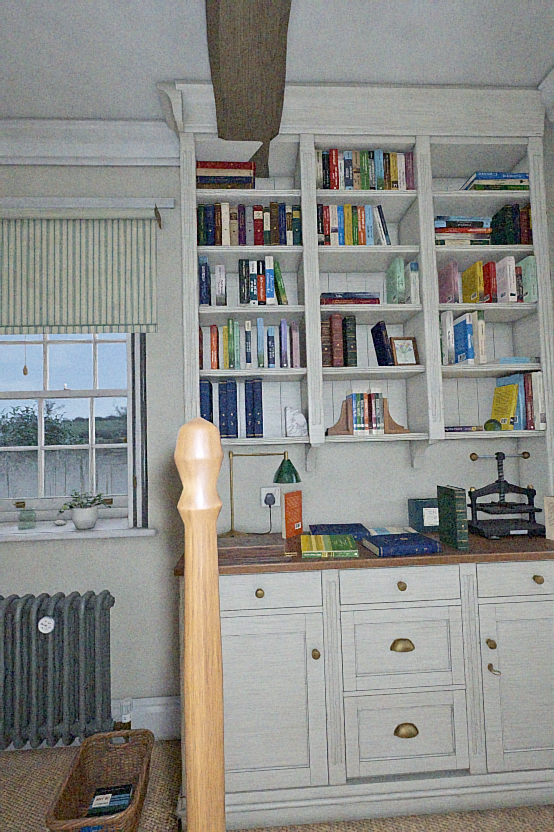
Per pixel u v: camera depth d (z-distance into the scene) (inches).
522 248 66.13
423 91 63.04
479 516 72.42
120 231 69.23
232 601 53.20
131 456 69.63
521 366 65.01
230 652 53.12
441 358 65.20
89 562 68.49
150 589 68.79
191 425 12.51
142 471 70.29
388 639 54.29
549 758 54.33
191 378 61.50
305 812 51.78
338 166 65.49
